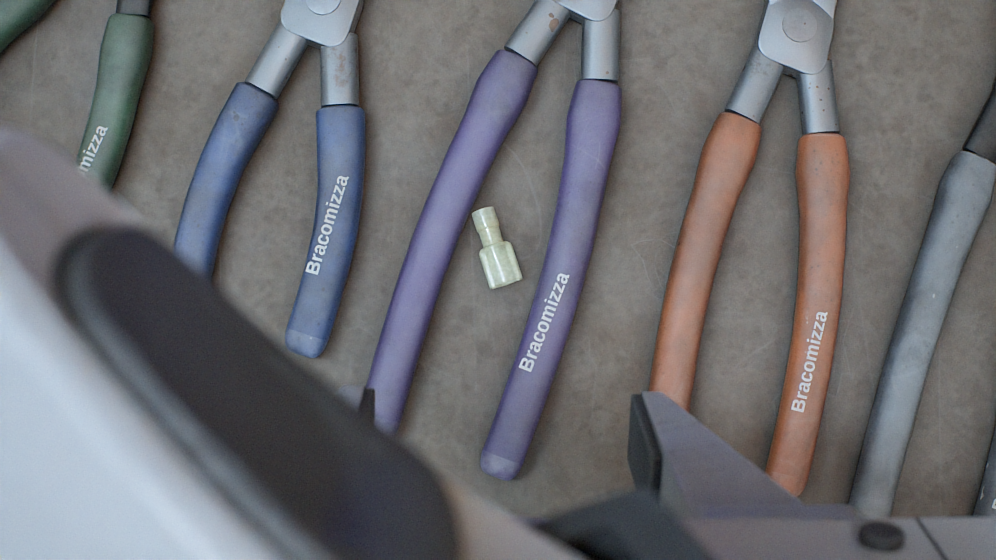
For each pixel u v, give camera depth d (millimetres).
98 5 407
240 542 63
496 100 388
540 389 381
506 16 405
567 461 392
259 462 71
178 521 63
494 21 405
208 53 405
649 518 88
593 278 397
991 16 405
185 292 80
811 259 385
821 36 392
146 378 67
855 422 393
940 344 395
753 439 392
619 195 400
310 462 78
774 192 399
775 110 402
